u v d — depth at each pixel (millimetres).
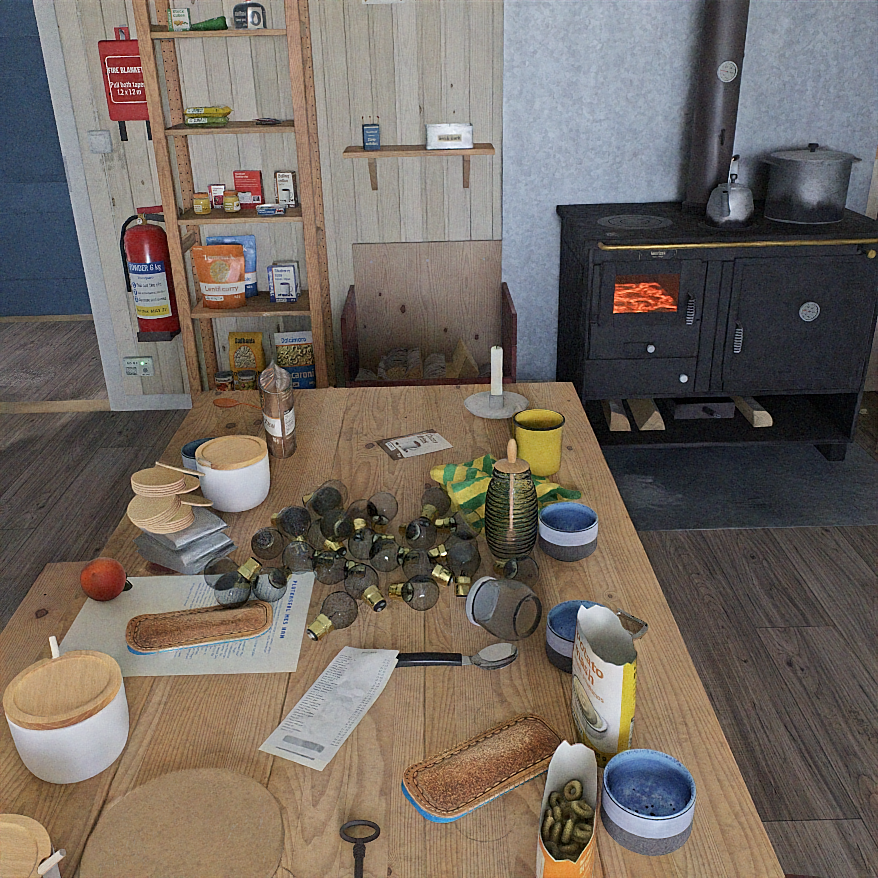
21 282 4958
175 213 3096
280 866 785
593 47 3144
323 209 3376
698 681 995
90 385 4016
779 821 1723
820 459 3151
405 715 956
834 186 2835
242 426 1683
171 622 1095
